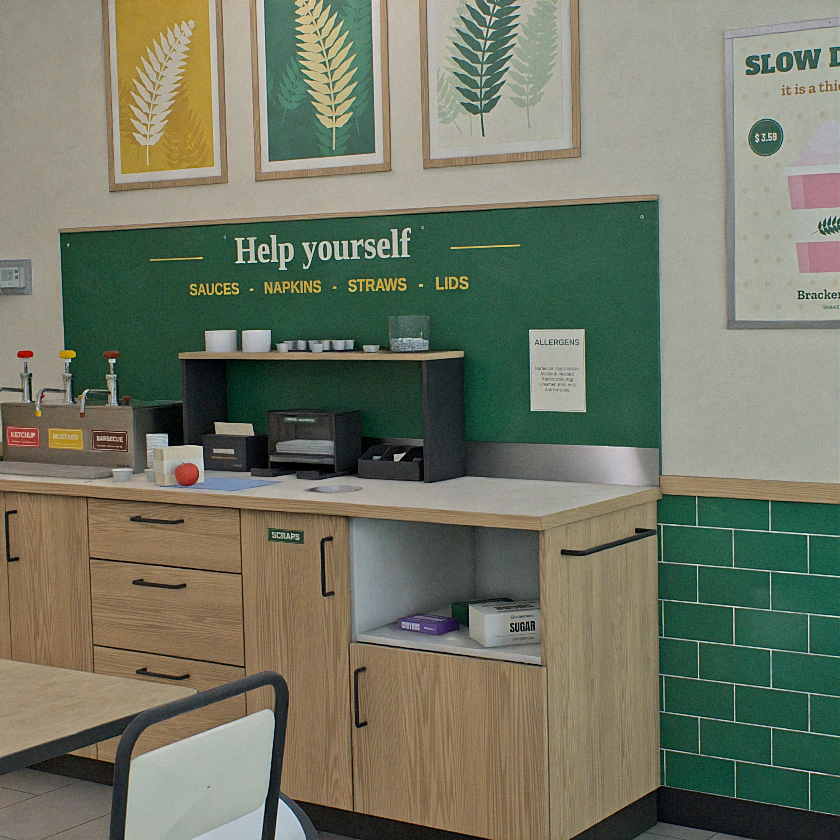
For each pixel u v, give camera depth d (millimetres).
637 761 4242
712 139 4145
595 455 4381
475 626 4053
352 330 4813
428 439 4466
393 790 4115
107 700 2772
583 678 3995
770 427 4116
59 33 5432
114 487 4563
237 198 5050
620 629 4147
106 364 5400
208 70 5072
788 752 4149
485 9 4489
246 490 4413
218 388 5076
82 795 4727
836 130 3957
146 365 5297
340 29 4773
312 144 4864
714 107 4135
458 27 4543
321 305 4871
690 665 4286
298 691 4267
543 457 4474
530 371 4478
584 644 3995
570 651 3939
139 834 2346
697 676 4277
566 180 4392
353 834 4303
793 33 3999
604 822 4111
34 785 4835
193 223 5129
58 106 5461
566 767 3937
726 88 4105
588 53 4325
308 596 4223
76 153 5431
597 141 4330
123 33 5263
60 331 5540
